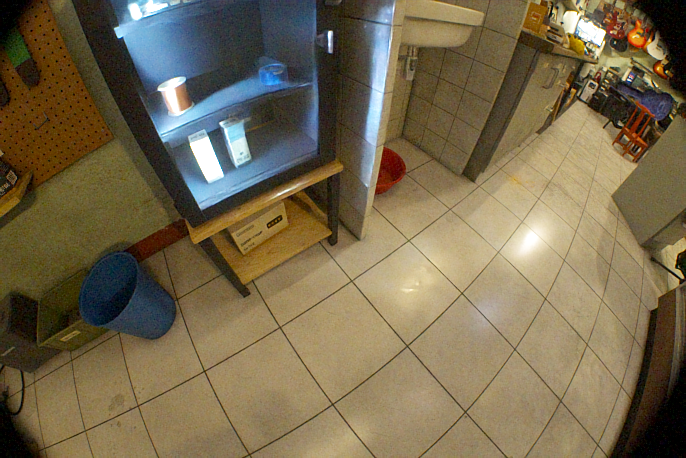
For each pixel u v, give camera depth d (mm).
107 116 493
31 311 520
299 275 883
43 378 508
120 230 744
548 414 517
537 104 1015
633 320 655
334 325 771
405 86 1153
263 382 651
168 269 882
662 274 776
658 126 1701
